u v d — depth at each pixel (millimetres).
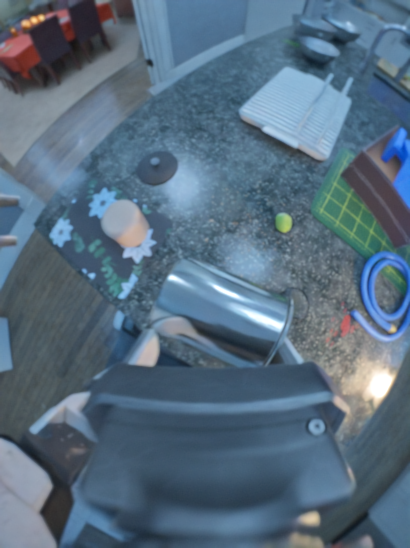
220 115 539
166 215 479
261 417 63
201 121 534
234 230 472
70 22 1191
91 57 1960
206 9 1123
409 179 341
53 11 2179
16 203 271
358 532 681
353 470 1051
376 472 1018
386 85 679
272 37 675
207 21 1272
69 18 1124
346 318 435
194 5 1013
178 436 56
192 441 54
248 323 129
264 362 127
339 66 639
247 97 558
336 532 839
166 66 1453
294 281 452
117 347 1127
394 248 464
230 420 63
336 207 483
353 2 1309
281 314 133
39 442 247
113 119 1643
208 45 1586
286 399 68
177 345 428
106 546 494
